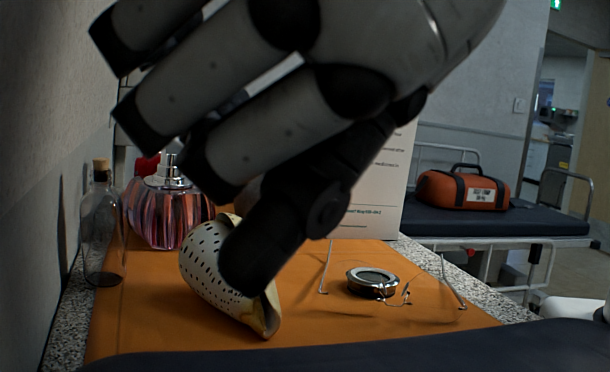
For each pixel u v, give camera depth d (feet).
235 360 0.688
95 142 1.614
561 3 14.882
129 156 3.950
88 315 0.925
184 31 0.601
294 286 1.376
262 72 0.431
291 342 1.050
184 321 1.020
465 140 9.546
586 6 15.486
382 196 1.998
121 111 0.451
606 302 1.820
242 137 0.476
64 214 1.064
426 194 7.580
